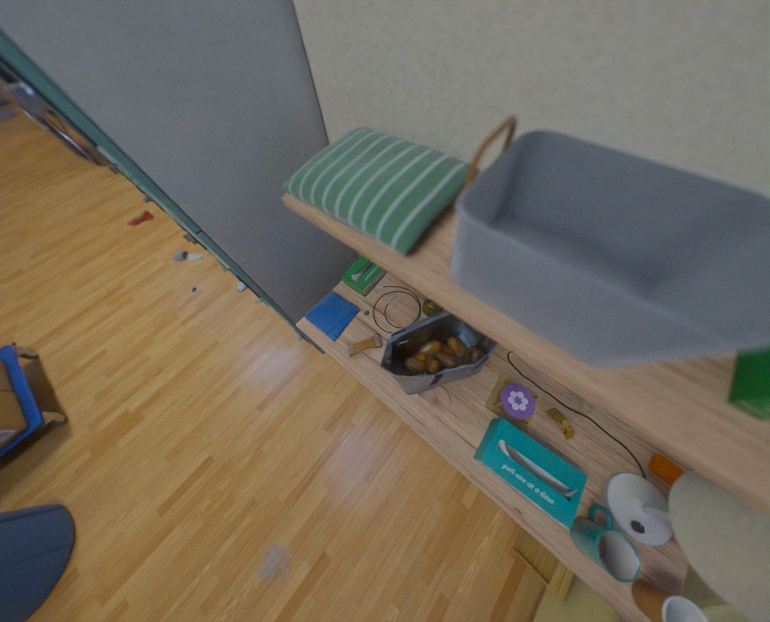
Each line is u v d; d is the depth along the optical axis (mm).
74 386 1581
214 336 1698
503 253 272
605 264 401
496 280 317
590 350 302
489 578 1064
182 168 482
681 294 306
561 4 275
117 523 1228
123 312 1836
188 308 1821
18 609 1015
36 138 3241
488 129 414
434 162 430
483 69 361
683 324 201
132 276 2001
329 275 1073
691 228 316
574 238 416
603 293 228
